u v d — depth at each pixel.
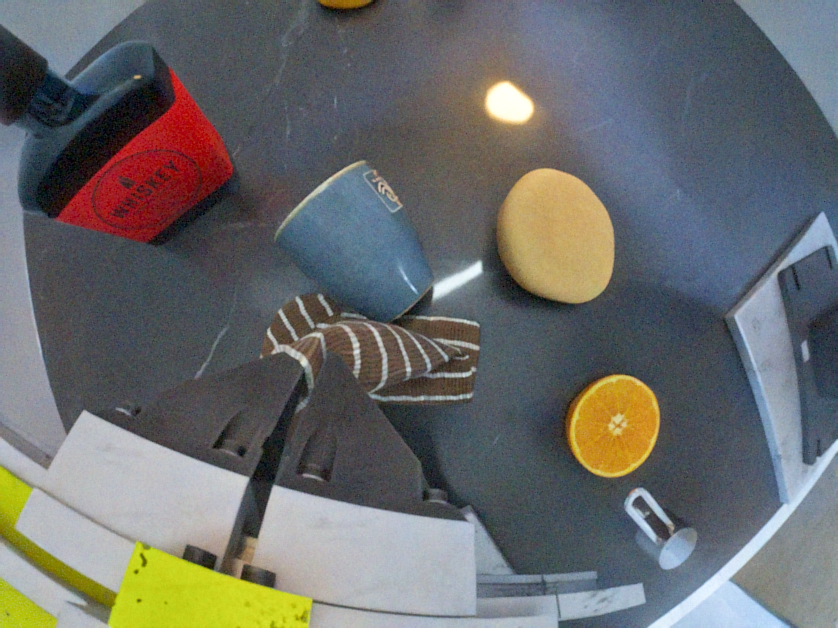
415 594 0.052
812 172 0.247
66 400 0.262
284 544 0.052
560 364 0.246
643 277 0.248
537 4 0.274
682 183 0.253
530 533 0.236
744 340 0.225
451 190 0.260
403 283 0.201
